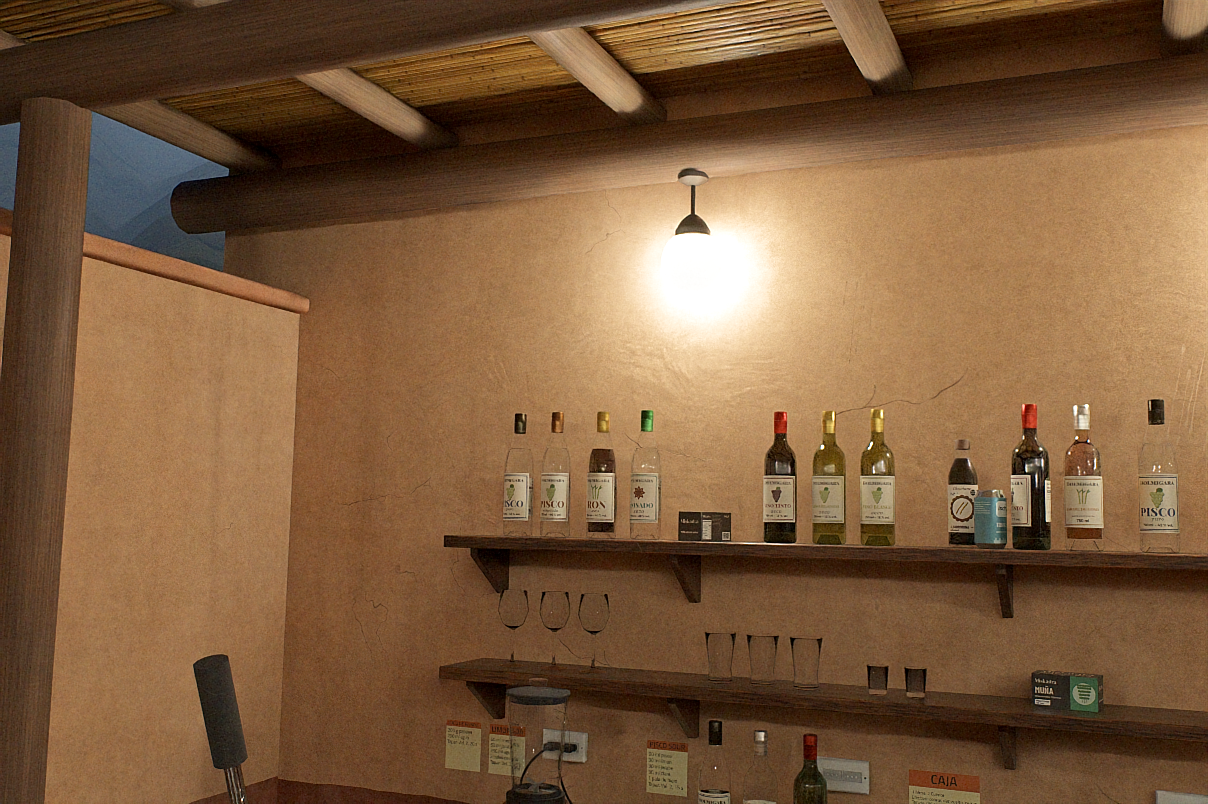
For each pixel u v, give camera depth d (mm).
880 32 2383
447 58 2747
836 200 2772
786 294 2797
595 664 2897
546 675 2707
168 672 2881
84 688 2645
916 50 2661
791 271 2798
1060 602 2481
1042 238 2573
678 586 2831
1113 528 2454
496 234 3144
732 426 2818
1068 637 2467
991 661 2524
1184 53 2408
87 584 2660
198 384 3000
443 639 3079
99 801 2676
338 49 2112
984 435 2579
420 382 3193
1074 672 2456
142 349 2829
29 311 2328
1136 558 2232
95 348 2697
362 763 3140
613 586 2899
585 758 2867
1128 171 2516
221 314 3085
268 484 3241
